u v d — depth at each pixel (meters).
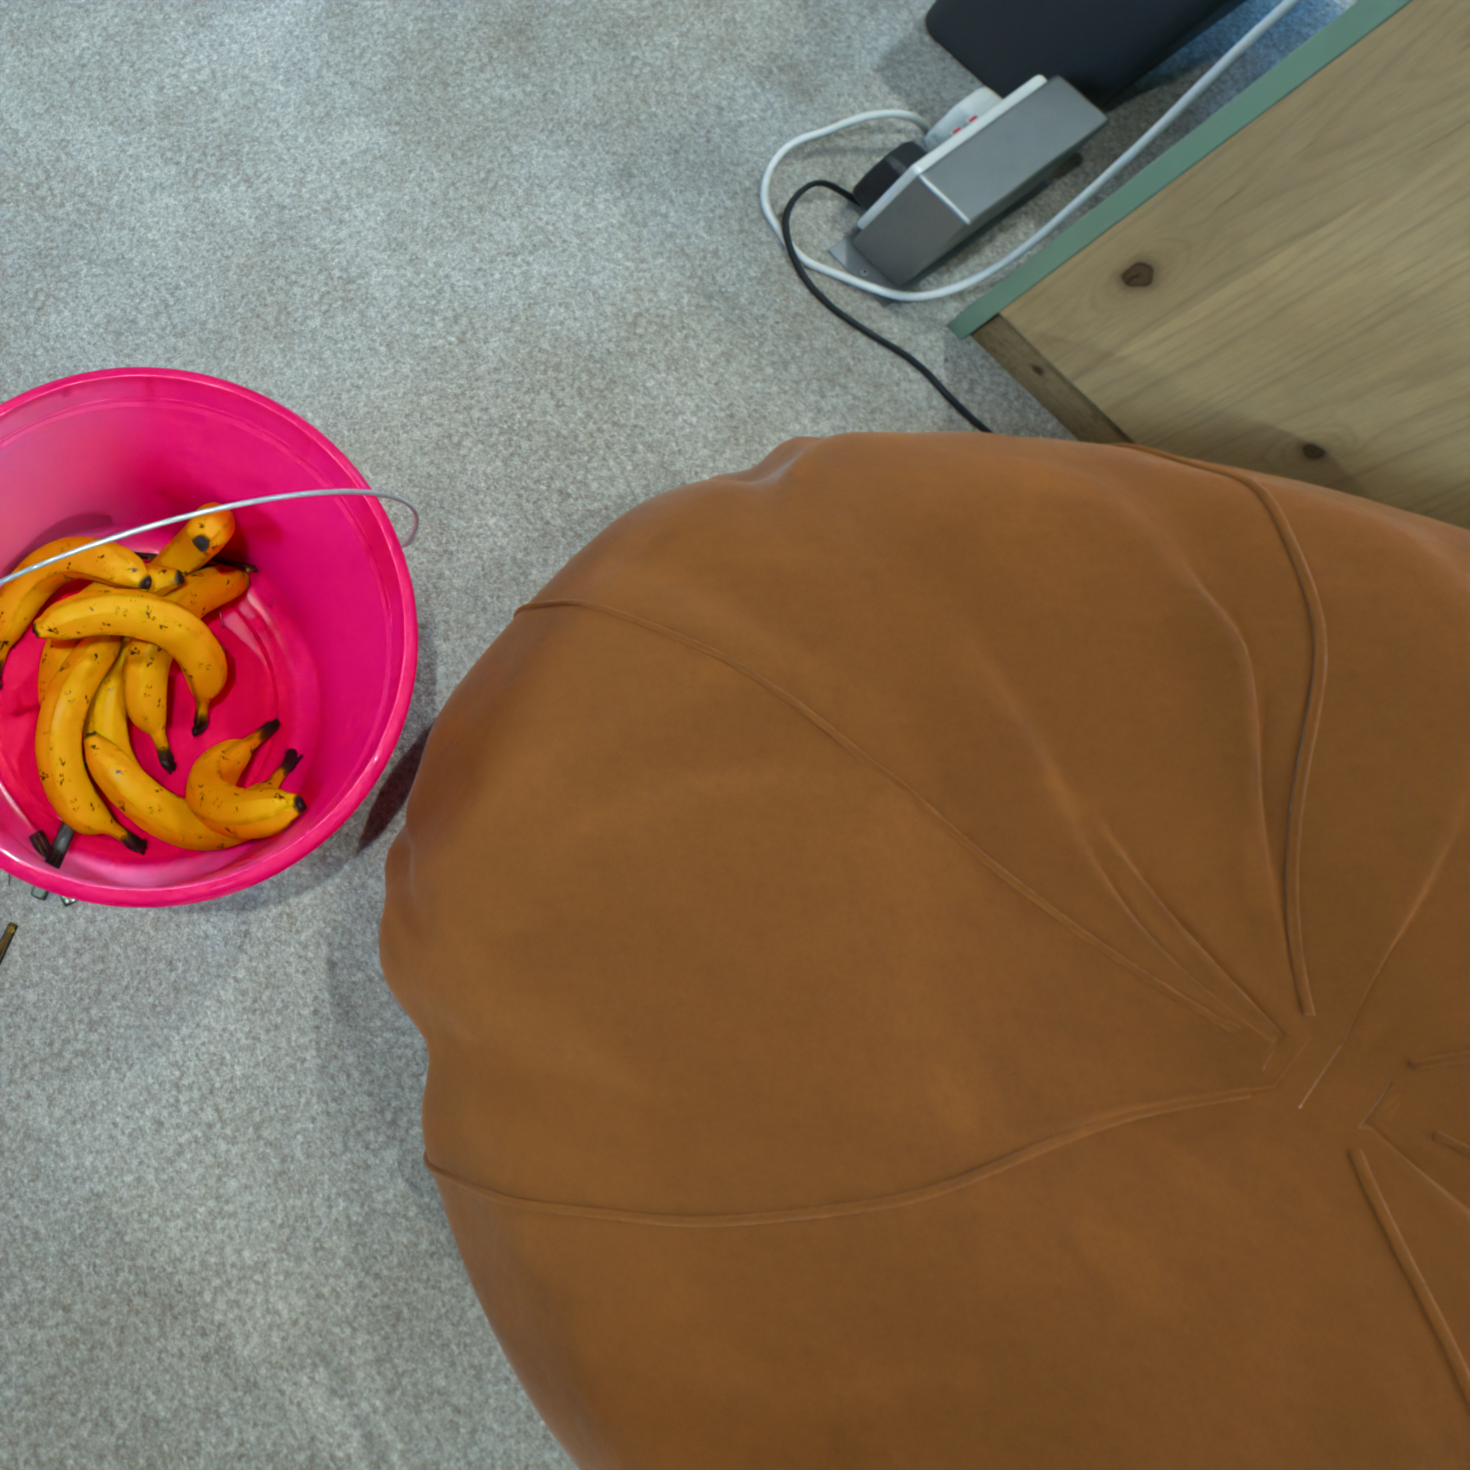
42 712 0.962
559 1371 0.712
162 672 0.970
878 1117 0.638
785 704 0.745
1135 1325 0.574
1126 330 0.955
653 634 0.799
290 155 1.165
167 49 1.203
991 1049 0.663
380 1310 0.895
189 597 0.982
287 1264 0.905
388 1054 0.943
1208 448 0.954
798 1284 0.614
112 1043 0.952
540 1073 0.728
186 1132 0.933
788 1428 0.608
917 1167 0.624
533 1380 0.749
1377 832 0.656
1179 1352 0.565
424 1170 0.919
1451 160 0.731
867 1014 0.667
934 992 0.679
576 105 1.168
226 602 1.008
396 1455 0.869
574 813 0.756
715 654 0.768
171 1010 0.957
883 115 1.103
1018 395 1.071
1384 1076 0.620
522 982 0.732
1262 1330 0.566
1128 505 0.752
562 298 1.113
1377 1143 0.606
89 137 1.179
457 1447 0.869
